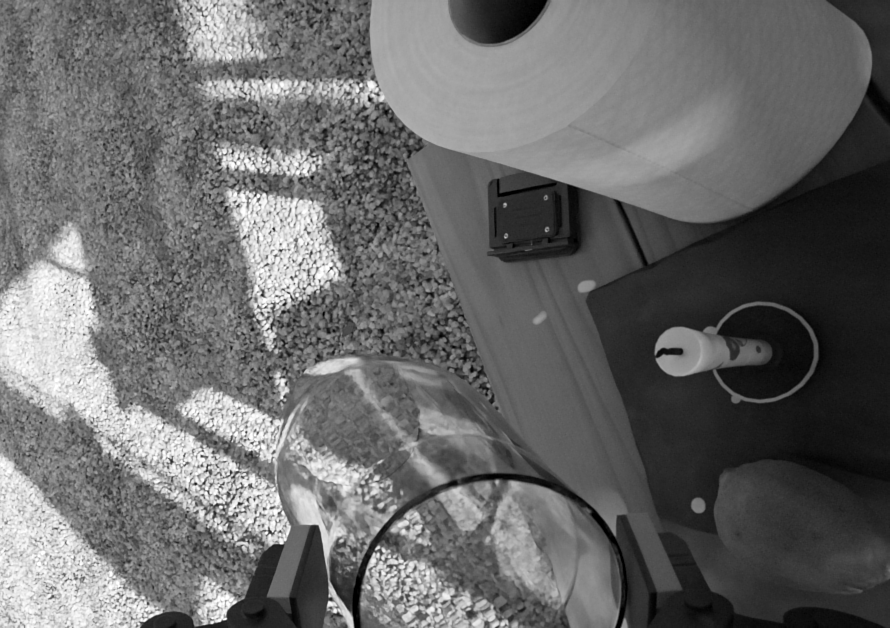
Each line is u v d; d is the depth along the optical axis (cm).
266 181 183.9
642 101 26.1
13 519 292.7
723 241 40.1
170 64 212.3
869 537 32.4
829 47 32.8
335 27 164.3
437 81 30.2
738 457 39.5
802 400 37.1
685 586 15.0
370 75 157.2
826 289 36.3
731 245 39.8
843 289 35.8
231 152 193.9
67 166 260.3
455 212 55.3
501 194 51.3
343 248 163.2
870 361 35.2
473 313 54.2
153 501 218.9
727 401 40.1
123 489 231.1
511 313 52.0
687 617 13.3
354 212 162.2
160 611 217.5
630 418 44.6
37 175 275.0
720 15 25.9
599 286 47.2
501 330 52.5
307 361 171.4
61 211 260.7
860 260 35.4
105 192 238.1
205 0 199.3
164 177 214.1
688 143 29.9
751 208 38.9
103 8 239.4
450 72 29.7
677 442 42.3
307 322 171.2
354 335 161.5
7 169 295.5
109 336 237.7
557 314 49.4
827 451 36.3
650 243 44.5
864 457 35.3
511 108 27.7
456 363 142.4
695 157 31.2
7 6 293.6
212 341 197.7
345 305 163.3
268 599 17.0
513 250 50.0
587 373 47.8
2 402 298.9
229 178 192.4
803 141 34.9
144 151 221.4
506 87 27.9
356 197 161.0
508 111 27.8
